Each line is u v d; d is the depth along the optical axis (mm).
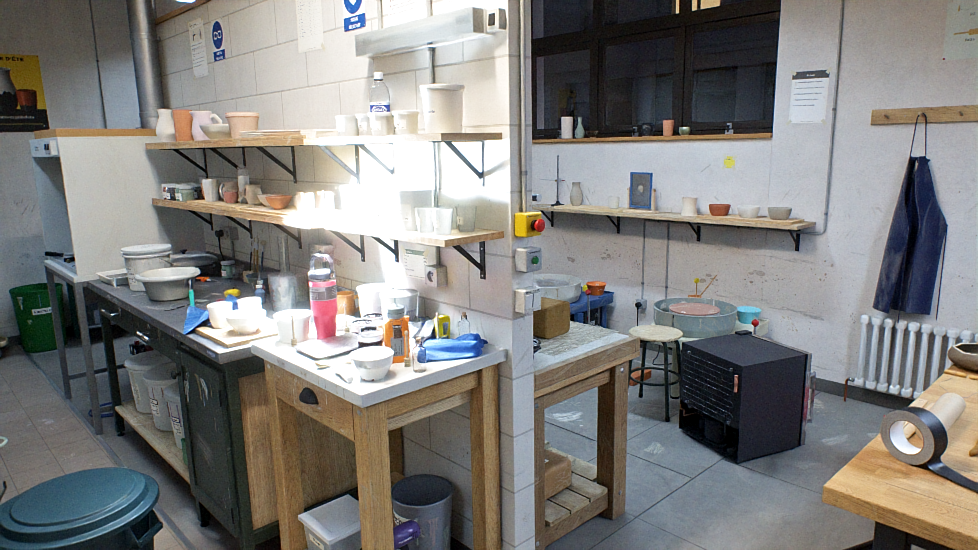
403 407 1919
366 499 1872
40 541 1897
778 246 4132
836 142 3797
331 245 2826
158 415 3257
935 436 1462
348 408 1870
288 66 2882
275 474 2332
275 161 2907
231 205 2985
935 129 3440
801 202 3990
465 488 2391
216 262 3558
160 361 3483
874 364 3778
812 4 3782
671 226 4666
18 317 5162
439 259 2287
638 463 3214
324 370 1942
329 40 2610
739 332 3572
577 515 2594
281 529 2367
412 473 2636
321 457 2598
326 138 2277
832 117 3776
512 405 2137
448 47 2106
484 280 2146
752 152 4164
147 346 4286
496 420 2165
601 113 5178
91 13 5465
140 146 3624
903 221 3477
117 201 3581
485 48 1986
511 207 2012
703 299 4251
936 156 3454
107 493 2084
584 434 3546
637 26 4817
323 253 2807
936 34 3376
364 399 1756
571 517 2568
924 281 3525
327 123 2714
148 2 3859
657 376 4396
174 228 3801
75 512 1979
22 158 5286
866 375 3866
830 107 3793
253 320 2316
